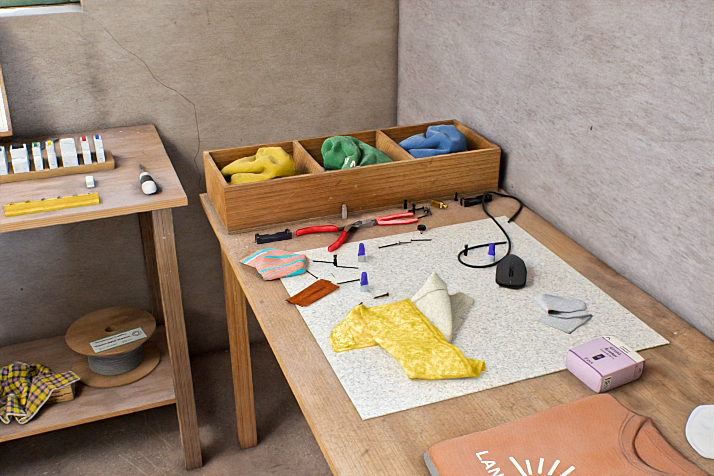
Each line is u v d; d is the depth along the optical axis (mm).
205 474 2241
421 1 2328
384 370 1335
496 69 1987
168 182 1942
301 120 2533
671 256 1491
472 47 2082
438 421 1221
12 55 2150
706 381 1308
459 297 1533
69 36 2180
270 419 2454
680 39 1379
